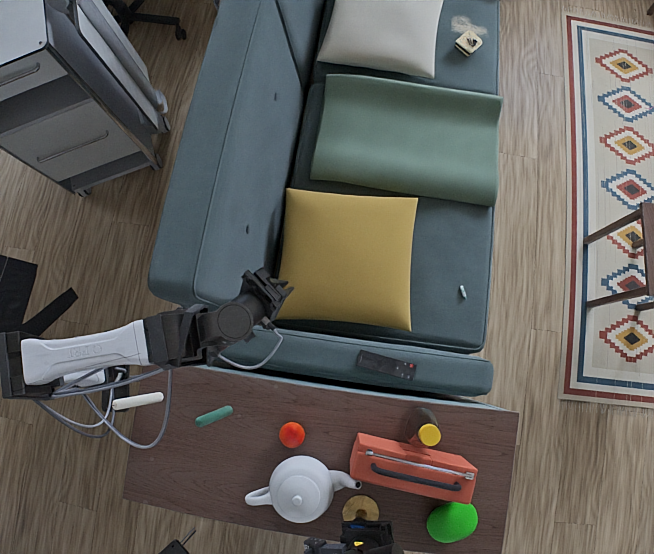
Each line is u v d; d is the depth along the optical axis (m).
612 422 1.631
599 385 1.656
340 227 1.239
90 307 1.792
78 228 1.862
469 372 1.111
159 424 0.957
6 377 0.525
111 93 1.469
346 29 1.375
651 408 1.631
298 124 1.494
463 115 1.373
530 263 1.764
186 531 1.612
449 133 1.370
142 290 1.798
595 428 1.630
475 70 1.462
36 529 1.624
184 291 0.896
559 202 1.809
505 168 1.845
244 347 1.143
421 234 1.354
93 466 1.668
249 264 1.189
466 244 1.338
